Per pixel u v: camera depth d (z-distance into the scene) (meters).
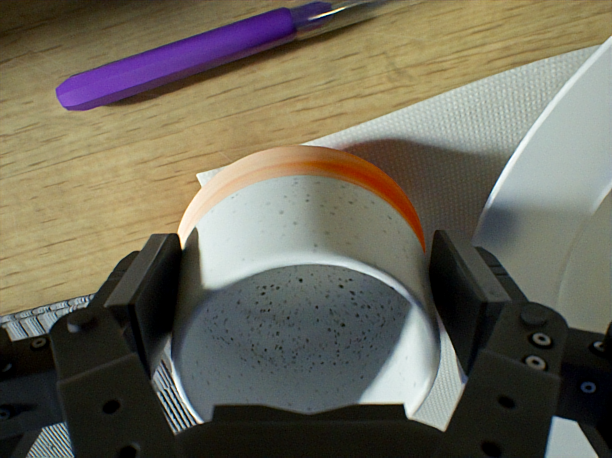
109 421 0.061
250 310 0.176
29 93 0.145
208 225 0.123
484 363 0.070
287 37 0.133
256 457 0.062
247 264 0.099
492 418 0.060
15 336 0.175
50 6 0.135
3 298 0.178
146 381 0.067
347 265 0.099
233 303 0.173
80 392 0.065
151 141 0.154
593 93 0.117
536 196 0.129
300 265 0.168
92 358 0.079
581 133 0.122
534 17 0.142
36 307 0.179
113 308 0.095
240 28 0.131
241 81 0.146
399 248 0.113
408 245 0.120
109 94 0.137
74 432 0.059
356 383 0.150
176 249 0.126
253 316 0.176
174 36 0.140
